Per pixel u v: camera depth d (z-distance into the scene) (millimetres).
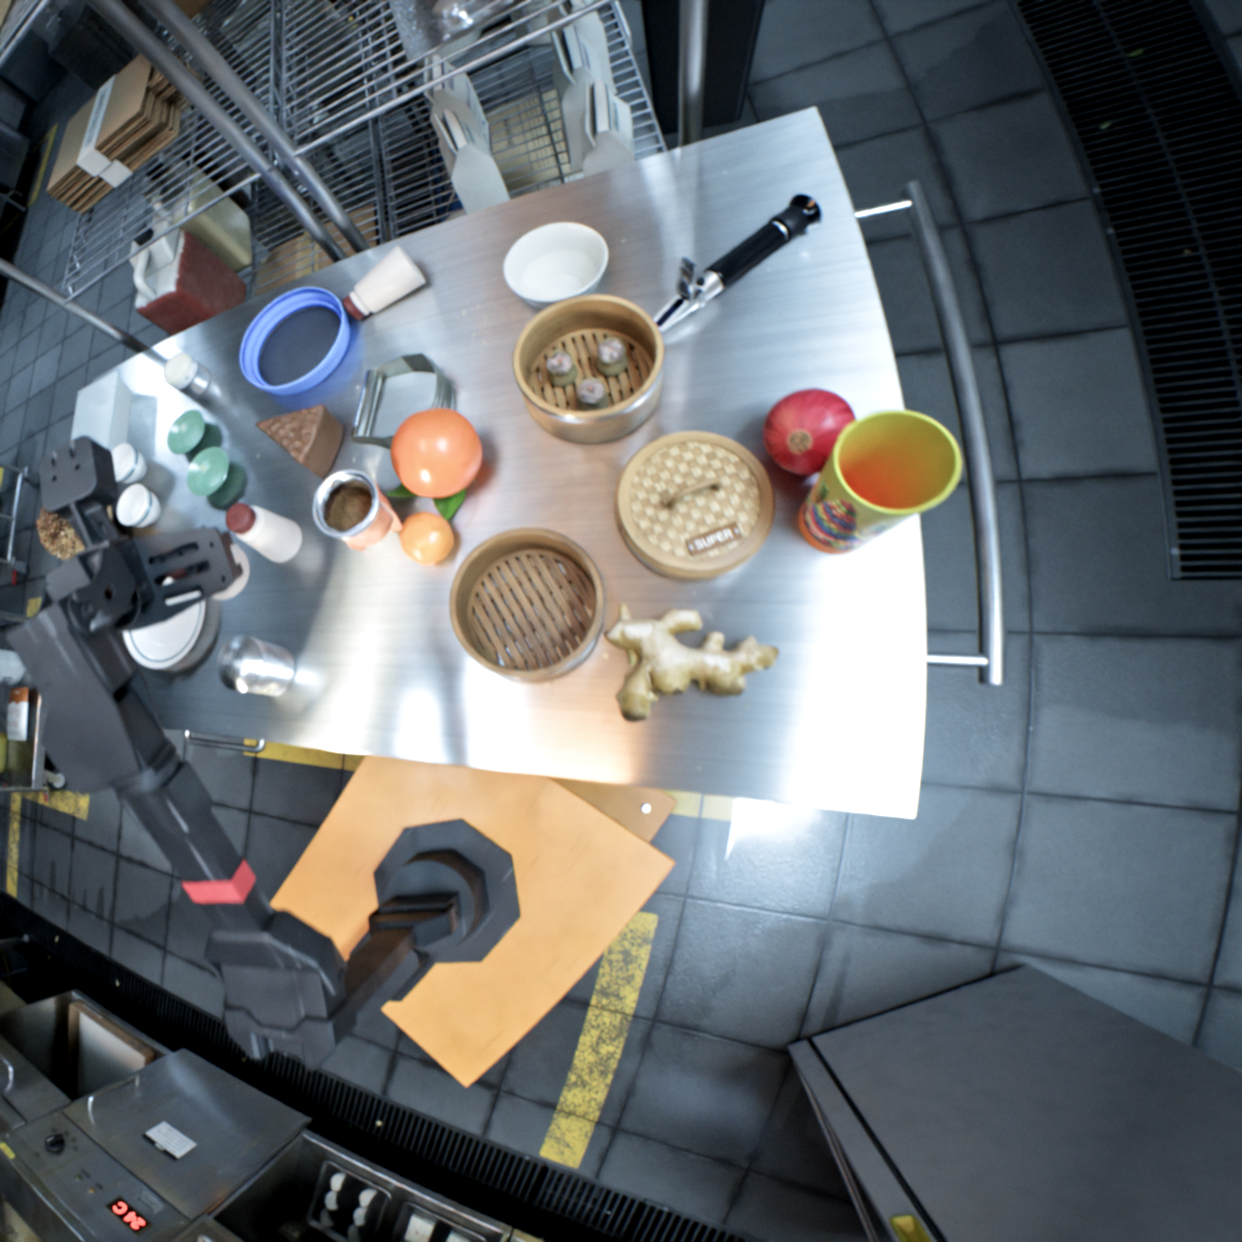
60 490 341
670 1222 722
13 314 3260
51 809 2441
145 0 327
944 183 428
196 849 331
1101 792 353
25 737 2262
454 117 529
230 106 932
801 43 528
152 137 673
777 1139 627
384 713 610
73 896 2298
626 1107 854
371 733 620
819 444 263
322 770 1523
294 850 1567
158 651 866
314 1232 1152
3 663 2268
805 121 247
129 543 367
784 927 704
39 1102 1275
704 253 338
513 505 508
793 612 318
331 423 631
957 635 516
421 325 574
